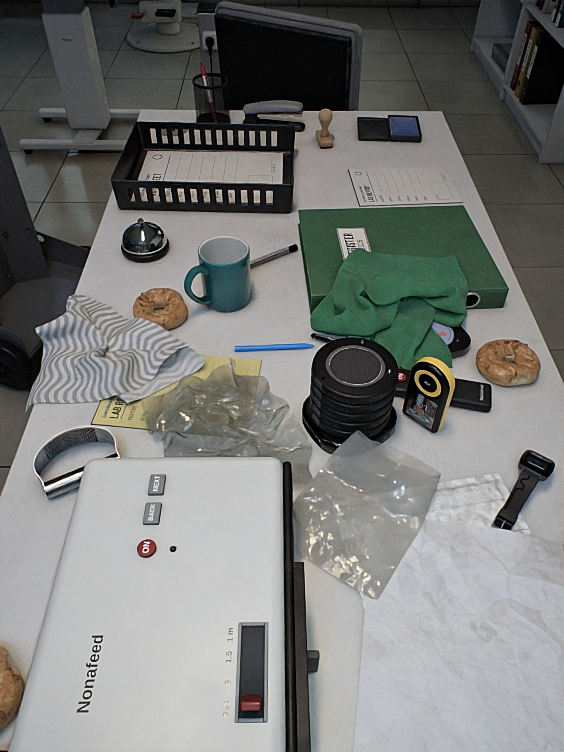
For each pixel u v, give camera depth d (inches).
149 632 21.00
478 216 46.97
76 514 24.22
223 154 52.62
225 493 24.89
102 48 154.56
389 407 30.06
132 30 161.34
